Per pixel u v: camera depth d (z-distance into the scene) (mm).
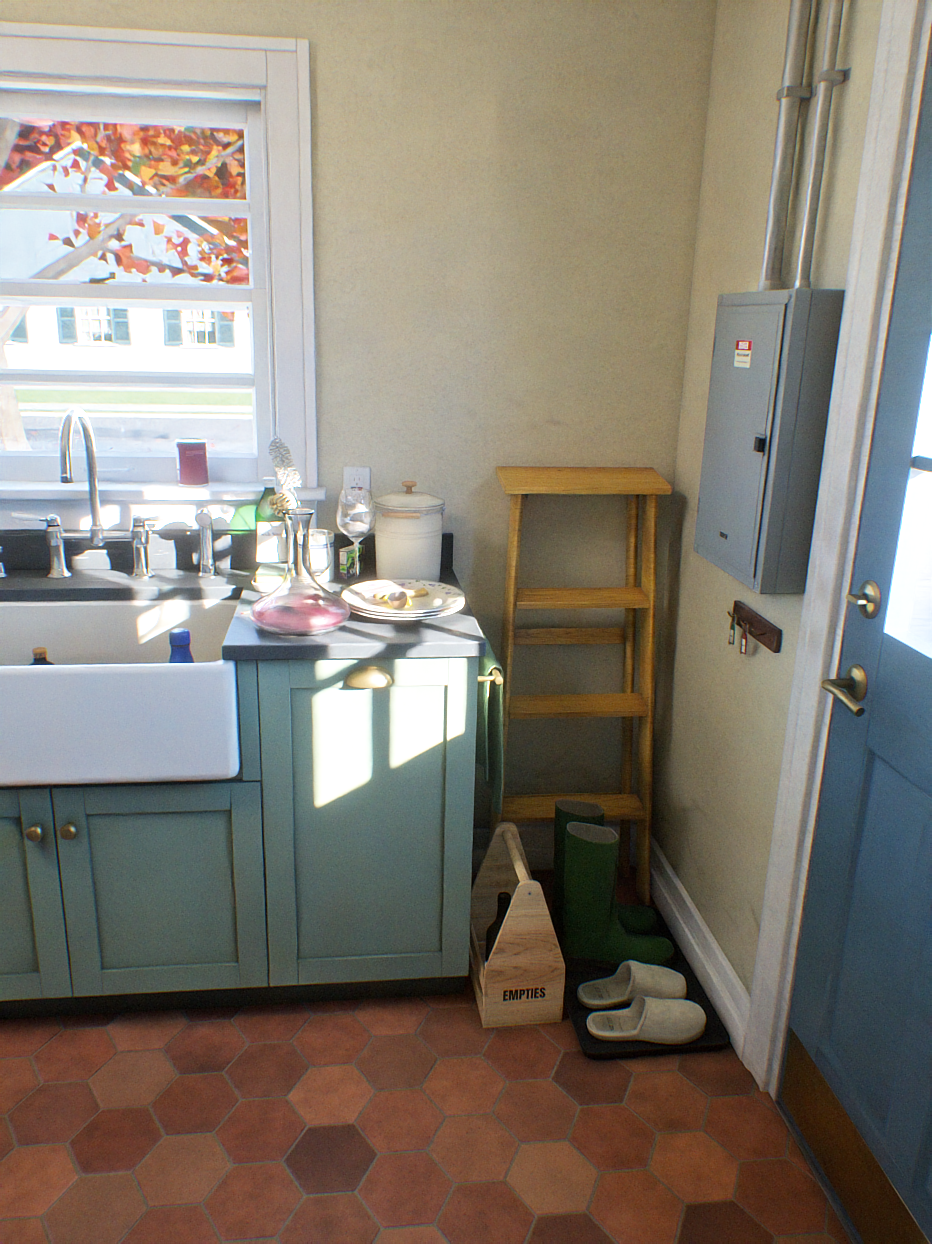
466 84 2205
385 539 2297
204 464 2378
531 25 2185
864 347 1574
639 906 2532
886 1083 1584
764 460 1767
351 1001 2240
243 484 2437
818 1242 1672
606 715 2487
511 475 2402
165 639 2294
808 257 1736
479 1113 1932
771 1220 1711
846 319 1621
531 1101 1962
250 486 2410
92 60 2093
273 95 2153
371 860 2070
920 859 1478
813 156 1693
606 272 2361
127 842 1994
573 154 2275
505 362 2397
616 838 2276
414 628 1999
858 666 1633
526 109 2235
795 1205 1741
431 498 2307
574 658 2650
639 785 2606
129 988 2086
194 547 2421
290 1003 2229
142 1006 2188
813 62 1767
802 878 1842
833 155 1698
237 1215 1696
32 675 1815
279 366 2322
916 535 1520
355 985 2236
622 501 2535
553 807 2561
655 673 2690
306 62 2134
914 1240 1492
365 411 2393
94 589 2246
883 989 1581
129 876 2017
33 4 2066
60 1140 1842
